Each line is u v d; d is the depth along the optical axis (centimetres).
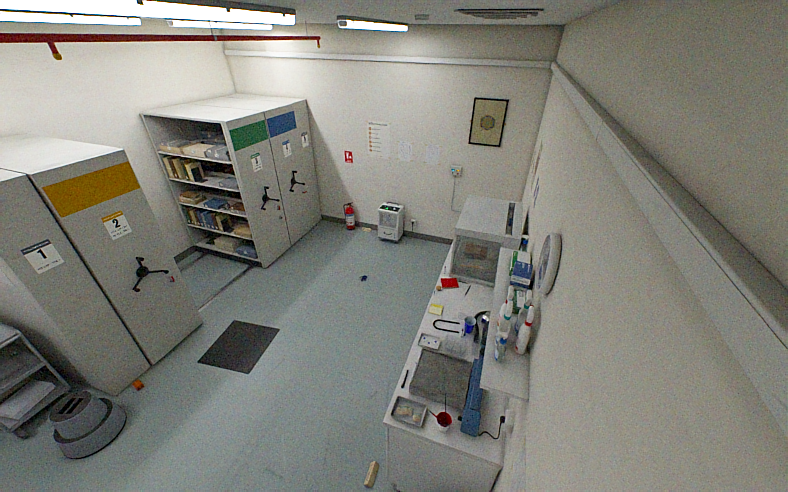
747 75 45.7
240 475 247.1
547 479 97.1
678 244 46.8
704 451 39.8
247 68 486.4
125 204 272.4
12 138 283.8
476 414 187.3
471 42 374.4
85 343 266.5
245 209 412.4
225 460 255.6
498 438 187.3
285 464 253.9
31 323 266.3
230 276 448.9
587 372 82.7
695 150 54.8
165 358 334.6
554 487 89.7
